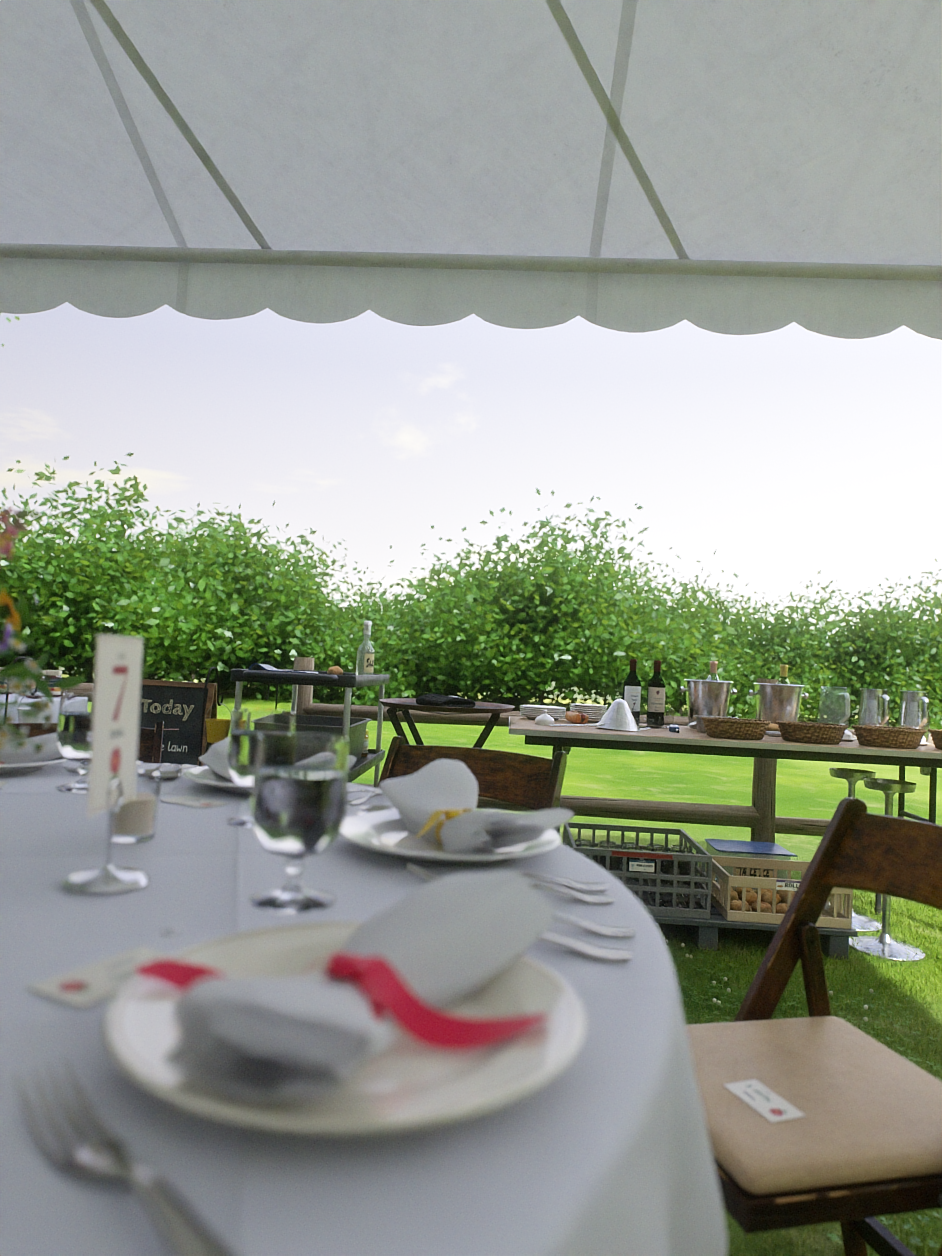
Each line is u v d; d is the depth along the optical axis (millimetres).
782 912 2899
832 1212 834
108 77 2411
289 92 2412
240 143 2582
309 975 500
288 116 2483
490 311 2932
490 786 1881
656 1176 396
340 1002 378
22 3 2233
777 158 2498
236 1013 341
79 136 2593
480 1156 335
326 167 2637
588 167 2569
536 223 2781
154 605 14059
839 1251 1375
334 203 2763
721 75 2277
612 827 3401
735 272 2838
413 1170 324
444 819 895
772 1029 1163
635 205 2687
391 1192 310
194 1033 366
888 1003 2478
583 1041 446
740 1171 835
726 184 2592
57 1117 340
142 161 2662
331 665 18120
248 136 2556
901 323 2848
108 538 14582
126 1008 409
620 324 2899
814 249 2804
